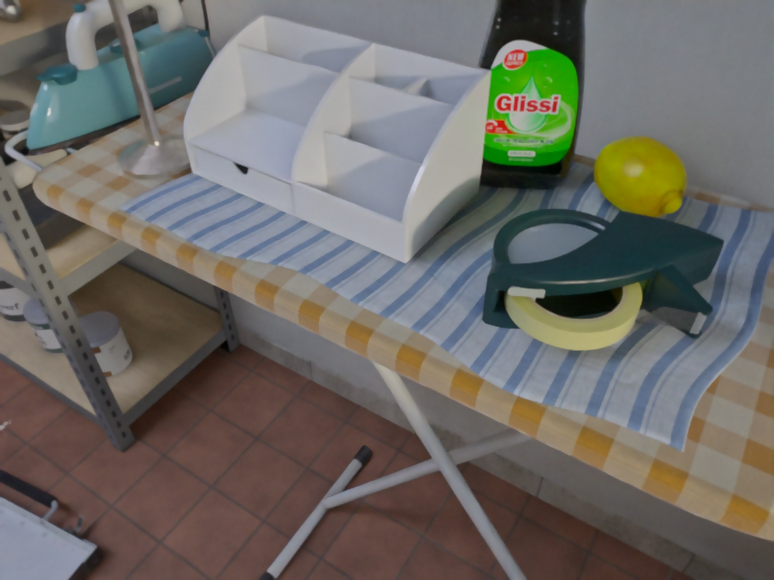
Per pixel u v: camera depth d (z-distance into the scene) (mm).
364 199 633
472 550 1284
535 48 575
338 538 1306
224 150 654
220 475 1419
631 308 480
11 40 935
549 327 470
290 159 639
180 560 1276
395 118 610
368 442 1478
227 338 1649
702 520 1139
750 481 416
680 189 588
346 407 1554
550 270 483
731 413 457
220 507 1361
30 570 1257
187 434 1501
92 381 1305
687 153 778
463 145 588
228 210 651
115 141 763
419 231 579
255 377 1628
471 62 866
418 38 890
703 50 703
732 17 670
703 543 1174
